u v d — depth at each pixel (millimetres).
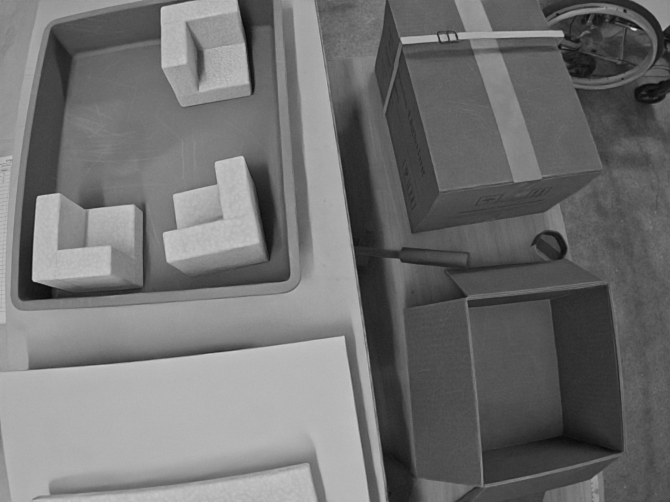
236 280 339
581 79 1817
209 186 334
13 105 505
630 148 1813
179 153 361
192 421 276
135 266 322
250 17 376
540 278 683
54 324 330
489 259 863
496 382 805
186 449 271
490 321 830
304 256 347
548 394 800
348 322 337
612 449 620
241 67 357
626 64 1710
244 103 372
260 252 307
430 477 644
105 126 366
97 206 350
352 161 902
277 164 360
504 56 712
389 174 897
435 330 669
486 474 628
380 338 826
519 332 826
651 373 1591
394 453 779
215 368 284
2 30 534
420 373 682
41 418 271
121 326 332
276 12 340
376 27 1909
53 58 345
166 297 288
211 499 243
